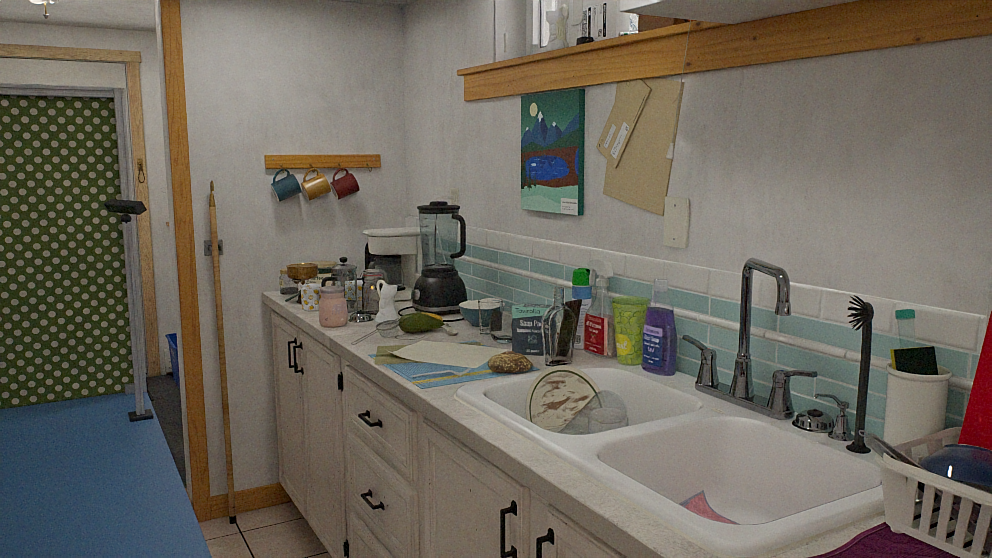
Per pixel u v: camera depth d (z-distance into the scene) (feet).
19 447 6.489
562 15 7.687
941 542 3.546
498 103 8.712
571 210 7.517
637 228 6.792
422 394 5.930
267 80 10.048
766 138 5.496
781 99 5.358
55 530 5.057
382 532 7.115
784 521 3.742
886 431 4.415
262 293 10.287
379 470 7.051
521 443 4.926
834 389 5.127
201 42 9.606
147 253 16.674
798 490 4.845
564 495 4.242
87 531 5.042
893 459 3.691
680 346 6.383
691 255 6.237
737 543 3.537
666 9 5.012
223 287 10.113
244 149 10.019
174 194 9.626
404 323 7.837
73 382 7.736
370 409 7.216
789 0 4.726
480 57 8.989
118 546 4.848
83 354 7.747
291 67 10.175
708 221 6.046
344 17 10.430
